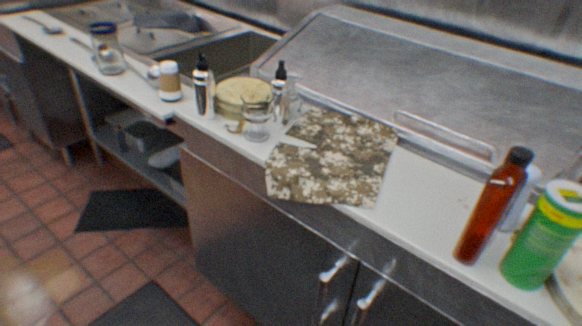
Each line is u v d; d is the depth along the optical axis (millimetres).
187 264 1715
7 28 1728
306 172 807
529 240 562
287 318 1112
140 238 1817
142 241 1804
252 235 1027
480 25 1163
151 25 1628
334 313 937
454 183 818
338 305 910
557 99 899
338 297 895
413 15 1278
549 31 1060
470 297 640
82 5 1805
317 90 1052
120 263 1697
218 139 925
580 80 946
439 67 1029
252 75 1181
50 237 1788
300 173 800
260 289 1141
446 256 654
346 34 1183
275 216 915
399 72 1042
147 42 1481
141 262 1708
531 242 560
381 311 814
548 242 541
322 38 1191
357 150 885
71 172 2169
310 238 863
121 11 1770
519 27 1101
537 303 590
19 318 1467
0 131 2445
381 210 736
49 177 2123
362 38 1158
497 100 927
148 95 1136
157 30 1596
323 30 1215
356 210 732
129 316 1491
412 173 837
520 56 1058
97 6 1793
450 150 866
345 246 792
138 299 1552
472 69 1004
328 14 1269
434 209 748
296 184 793
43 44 1396
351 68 1084
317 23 1244
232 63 1672
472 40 1145
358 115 994
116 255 1730
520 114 891
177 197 1728
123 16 1714
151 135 1958
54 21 1599
